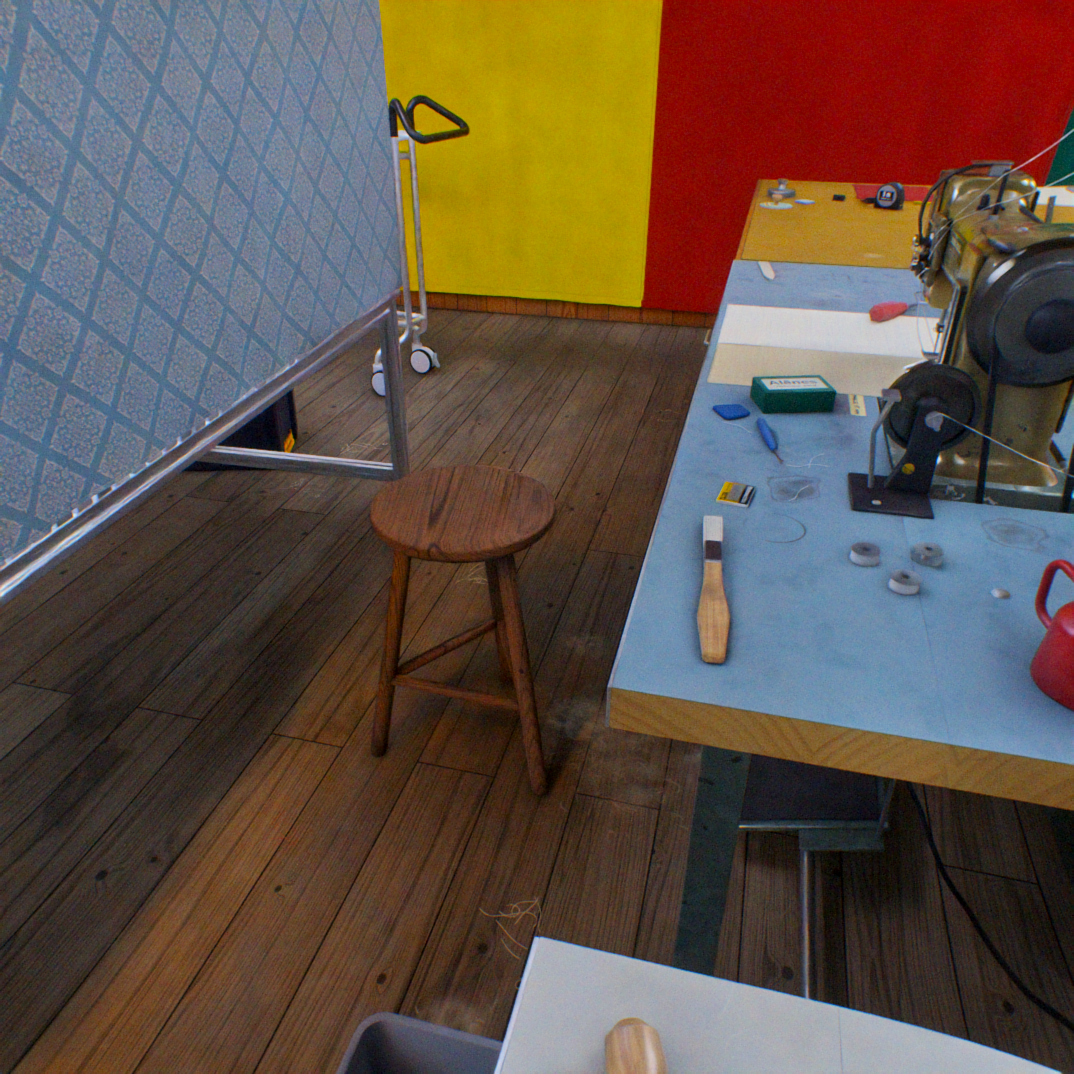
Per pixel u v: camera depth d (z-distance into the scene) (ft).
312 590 7.233
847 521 2.754
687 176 12.482
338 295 5.764
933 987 4.213
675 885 4.719
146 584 7.313
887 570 2.501
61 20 3.320
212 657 6.453
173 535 8.031
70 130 3.359
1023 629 2.252
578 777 5.403
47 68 3.250
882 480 2.978
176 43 3.895
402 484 4.955
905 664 2.127
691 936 2.706
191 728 5.791
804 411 3.545
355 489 8.851
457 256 13.935
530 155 12.851
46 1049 3.995
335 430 10.178
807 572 2.492
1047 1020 4.107
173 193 3.984
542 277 13.790
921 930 4.477
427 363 11.736
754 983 4.227
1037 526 2.725
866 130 11.656
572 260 13.526
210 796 5.272
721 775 2.326
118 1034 4.027
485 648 6.541
